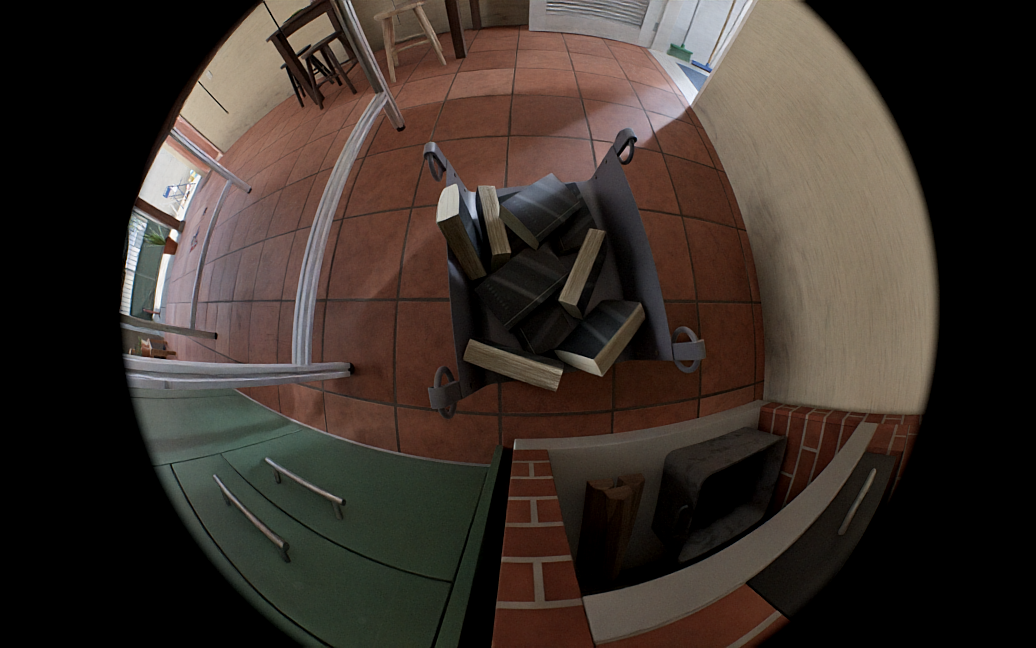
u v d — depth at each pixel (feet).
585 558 1.316
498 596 0.362
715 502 1.253
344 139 2.443
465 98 2.541
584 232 1.810
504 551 0.591
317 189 2.281
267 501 0.396
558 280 1.626
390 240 2.152
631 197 1.514
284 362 1.890
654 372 1.988
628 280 1.732
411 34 2.993
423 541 0.626
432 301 2.061
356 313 2.020
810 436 0.916
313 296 1.409
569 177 2.300
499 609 0.305
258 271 2.074
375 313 2.025
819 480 0.343
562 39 3.048
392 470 1.183
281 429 1.153
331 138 2.472
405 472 1.197
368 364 1.943
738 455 1.187
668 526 1.245
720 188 2.386
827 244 1.055
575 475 1.611
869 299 0.570
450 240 1.348
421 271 2.102
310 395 1.850
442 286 2.083
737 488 1.332
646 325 1.570
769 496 1.020
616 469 1.620
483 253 1.715
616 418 1.915
